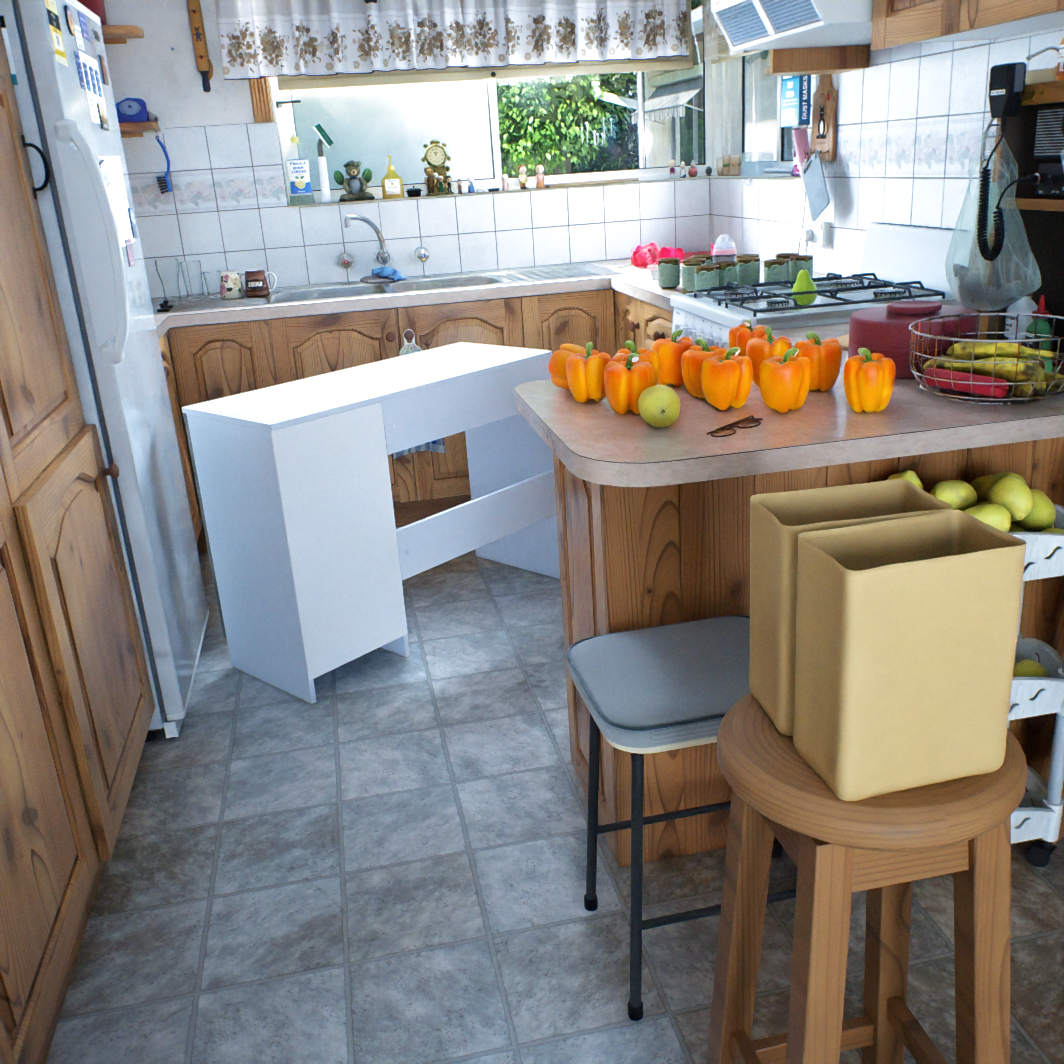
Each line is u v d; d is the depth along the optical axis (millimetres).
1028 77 1833
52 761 1763
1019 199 1868
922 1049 1347
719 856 2046
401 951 1853
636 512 1797
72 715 1862
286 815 2268
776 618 1130
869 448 1583
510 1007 1715
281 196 4079
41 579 1773
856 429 1619
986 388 1690
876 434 1585
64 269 2195
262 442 2517
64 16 2226
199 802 2336
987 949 1140
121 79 3846
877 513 1206
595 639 1751
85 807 1922
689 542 1836
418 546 2907
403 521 4036
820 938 1090
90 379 2279
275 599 2696
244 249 4114
